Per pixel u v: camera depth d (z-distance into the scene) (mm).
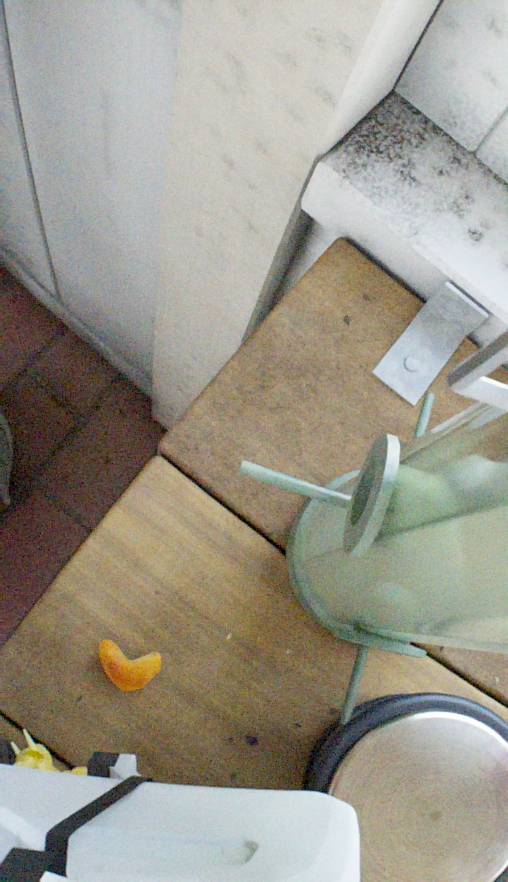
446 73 357
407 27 314
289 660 312
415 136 382
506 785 290
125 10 401
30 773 189
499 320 373
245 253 482
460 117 374
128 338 914
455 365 386
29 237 851
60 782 188
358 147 368
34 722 262
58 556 951
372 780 271
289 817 194
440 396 378
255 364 347
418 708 292
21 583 919
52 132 583
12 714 260
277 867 164
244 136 381
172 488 316
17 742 257
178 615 300
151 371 970
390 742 278
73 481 991
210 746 287
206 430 330
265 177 400
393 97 384
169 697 288
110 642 280
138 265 695
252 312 548
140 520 307
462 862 273
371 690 321
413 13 305
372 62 308
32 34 480
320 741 299
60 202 694
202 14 325
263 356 350
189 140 414
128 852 161
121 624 290
